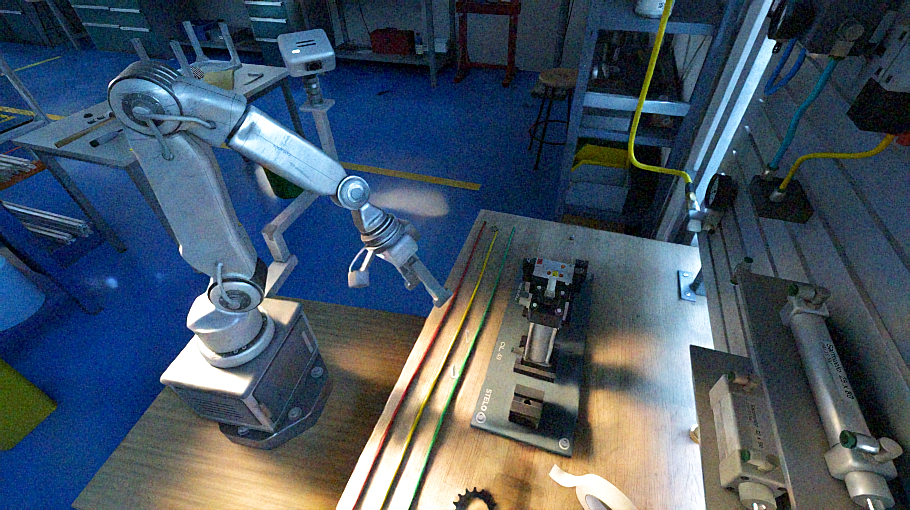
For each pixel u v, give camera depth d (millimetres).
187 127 456
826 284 423
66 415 1646
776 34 441
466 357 769
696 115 1285
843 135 447
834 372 336
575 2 3941
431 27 3824
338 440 803
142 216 2646
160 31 4919
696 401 505
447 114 3707
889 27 408
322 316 1036
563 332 802
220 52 5281
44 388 1739
